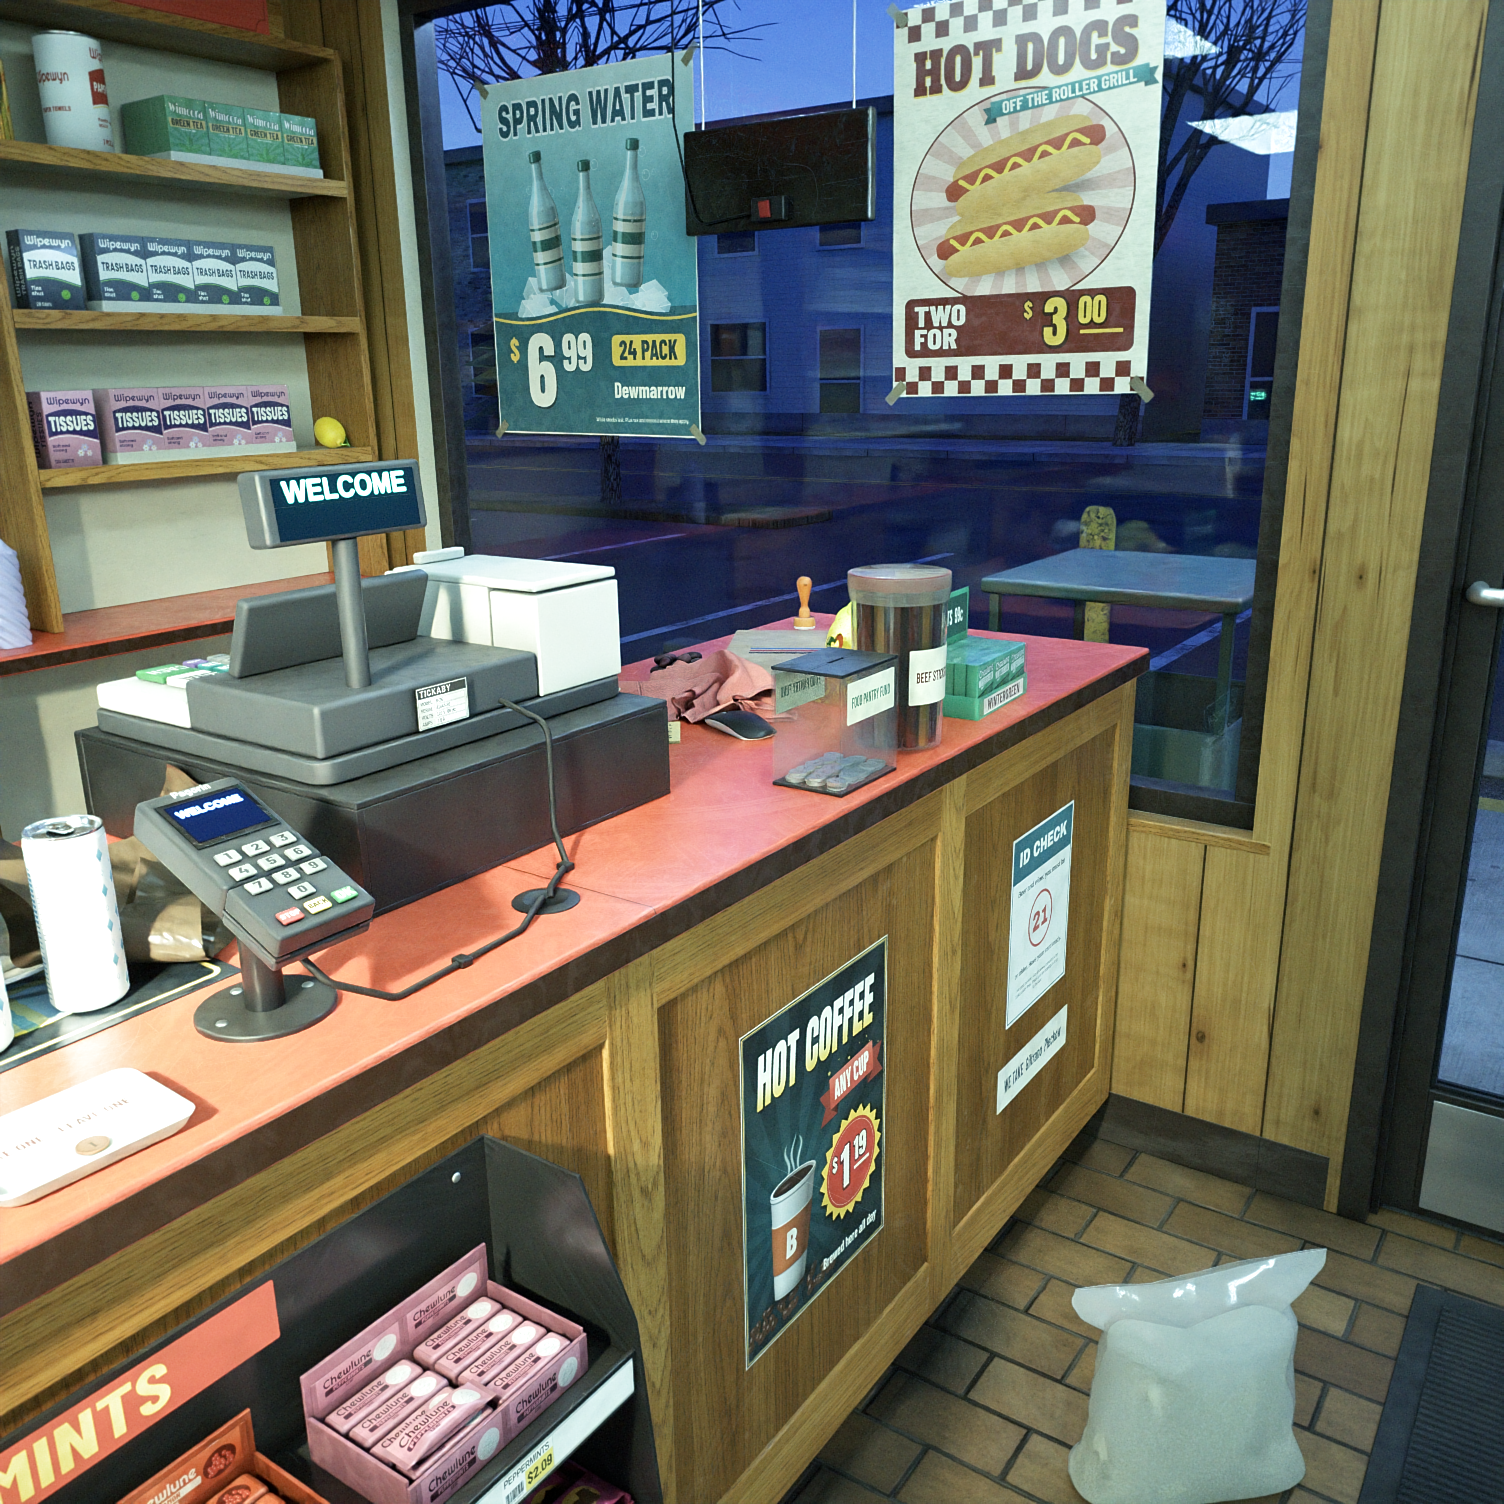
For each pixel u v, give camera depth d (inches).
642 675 77.98
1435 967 80.54
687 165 95.79
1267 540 80.10
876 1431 69.02
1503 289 70.00
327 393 120.03
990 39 83.39
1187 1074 89.68
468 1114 39.43
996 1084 75.21
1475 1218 82.72
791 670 55.21
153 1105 32.51
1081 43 80.32
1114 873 86.33
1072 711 73.56
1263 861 83.17
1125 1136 93.41
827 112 88.63
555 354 110.07
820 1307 61.06
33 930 40.24
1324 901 81.57
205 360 112.56
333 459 115.33
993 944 71.74
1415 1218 85.34
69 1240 28.60
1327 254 72.97
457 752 47.91
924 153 87.65
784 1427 59.71
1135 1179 89.88
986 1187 76.34
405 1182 37.57
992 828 69.26
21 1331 28.82
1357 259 72.19
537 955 40.93
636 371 105.66
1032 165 83.77
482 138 109.03
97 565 107.51
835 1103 59.22
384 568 121.65
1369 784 78.39
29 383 101.05
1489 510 73.08
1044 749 73.05
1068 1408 70.32
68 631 98.66
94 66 94.89
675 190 99.49
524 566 55.07
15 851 49.09
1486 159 67.64
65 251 95.24
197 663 52.85
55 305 95.28
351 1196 36.10
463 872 46.87
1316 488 76.17
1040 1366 73.29
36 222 99.74
